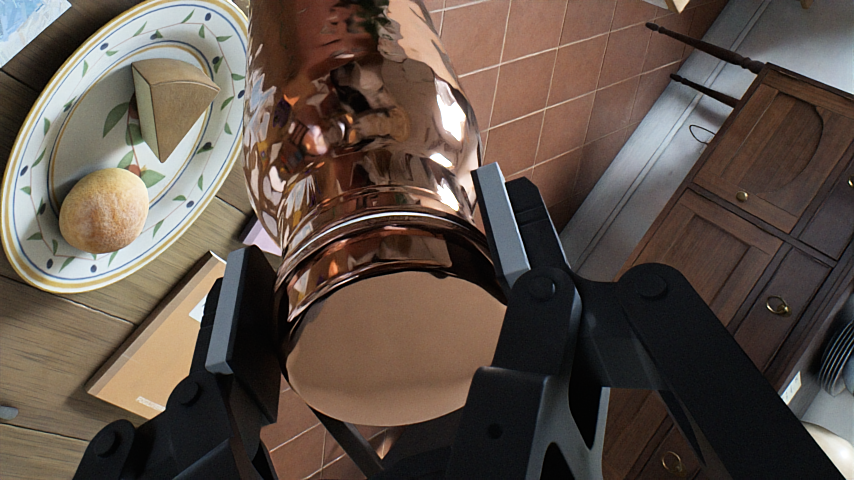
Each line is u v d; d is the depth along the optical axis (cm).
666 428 208.0
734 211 229.6
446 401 17.2
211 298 18.1
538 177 277.8
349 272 15.3
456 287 15.5
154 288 84.9
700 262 227.5
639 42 287.0
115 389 85.3
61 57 68.5
